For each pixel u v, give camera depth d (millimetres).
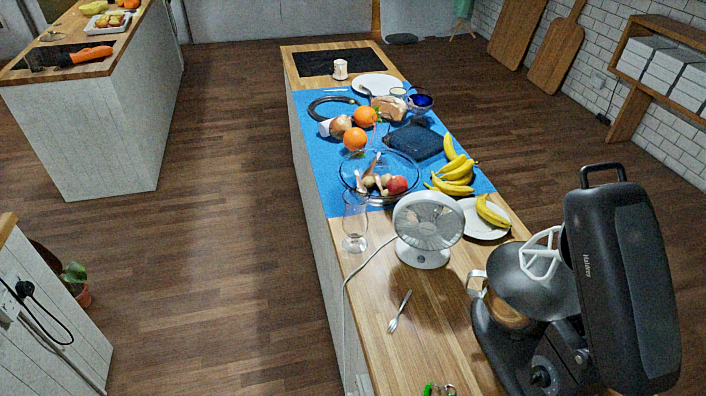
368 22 5413
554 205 2743
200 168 2987
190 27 4890
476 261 1152
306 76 2120
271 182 2873
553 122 3655
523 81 4355
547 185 2916
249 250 2366
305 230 2506
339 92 1984
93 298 2076
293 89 2002
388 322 992
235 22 4993
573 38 3781
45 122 2270
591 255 608
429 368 902
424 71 4494
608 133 3361
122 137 2455
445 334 969
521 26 4387
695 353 1895
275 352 1874
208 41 5055
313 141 1629
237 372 1794
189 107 3727
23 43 4571
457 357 924
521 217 2641
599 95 3710
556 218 2640
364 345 943
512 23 4529
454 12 5136
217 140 3291
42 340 1338
